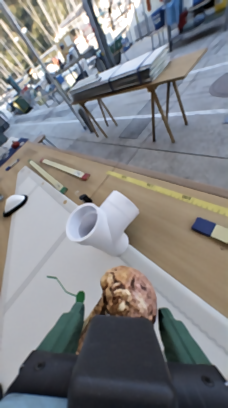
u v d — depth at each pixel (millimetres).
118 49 3940
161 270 256
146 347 51
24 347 299
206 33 2659
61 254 389
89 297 291
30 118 7452
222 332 186
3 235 596
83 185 516
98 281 300
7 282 431
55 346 89
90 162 580
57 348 88
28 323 325
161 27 2907
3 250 535
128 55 4653
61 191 552
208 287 216
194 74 2080
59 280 347
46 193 614
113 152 1987
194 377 62
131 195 384
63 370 64
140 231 316
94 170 534
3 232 610
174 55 2820
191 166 1268
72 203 487
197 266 236
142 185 384
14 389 55
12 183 894
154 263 269
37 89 12122
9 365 294
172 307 223
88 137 2662
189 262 244
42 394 54
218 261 226
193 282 227
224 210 260
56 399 52
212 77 1832
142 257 284
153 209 330
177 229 282
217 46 2201
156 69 1141
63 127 3769
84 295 298
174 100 1962
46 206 557
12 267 457
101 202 424
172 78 1017
